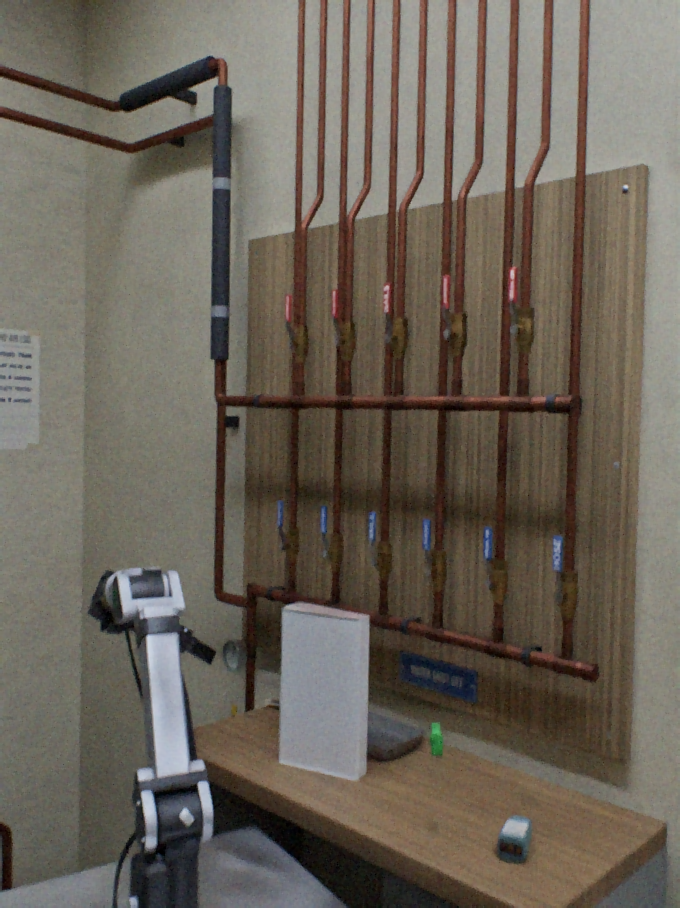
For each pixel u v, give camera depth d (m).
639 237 1.330
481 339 1.532
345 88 1.706
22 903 1.198
